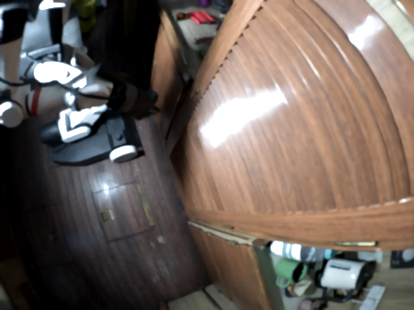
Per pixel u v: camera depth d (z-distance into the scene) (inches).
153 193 48.83
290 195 11.45
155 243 44.92
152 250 44.00
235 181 18.04
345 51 5.21
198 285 44.80
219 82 15.83
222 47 13.54
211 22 26.85
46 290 25.49
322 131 8.22
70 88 11.90
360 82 5.12
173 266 44.47
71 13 28.43
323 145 8.24
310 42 6.97
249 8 9.09
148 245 44.07
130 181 47.42
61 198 38.23
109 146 41.60
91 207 41.29
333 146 7.91
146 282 40.22
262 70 10.85
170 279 42.86
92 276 34.90
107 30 57.76
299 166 10.12
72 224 37.58
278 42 8.50
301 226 10.77
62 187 39.18
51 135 30.59
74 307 27.79
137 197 46.93
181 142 31.55
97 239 39.33
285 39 8.20
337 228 7.88
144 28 42.51
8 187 29.75
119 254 40.33
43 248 30.87
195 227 41.17
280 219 12.81
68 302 27.62
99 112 33.79
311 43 6.95
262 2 7.96
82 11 41.25
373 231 5.49
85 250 36.83
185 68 21.62
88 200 41.47
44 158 38.53
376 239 5.24
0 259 13.76
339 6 4.06
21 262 22.96
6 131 32.57
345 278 15.95
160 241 45.57
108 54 55.02
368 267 20.35
